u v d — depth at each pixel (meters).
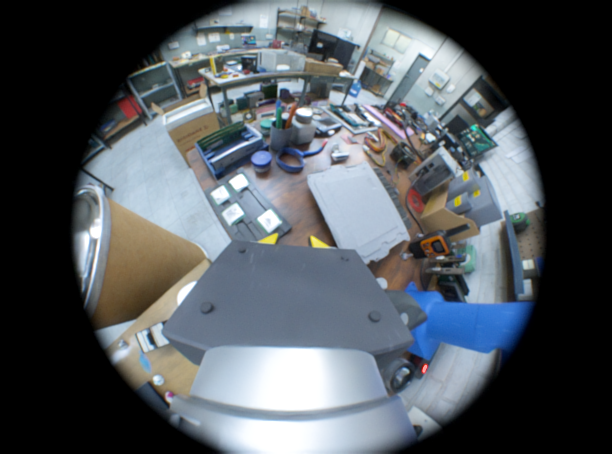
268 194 0.282
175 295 0.306
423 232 0.350
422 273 0.312
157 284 0.396
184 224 1.038
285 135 0.281
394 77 2.859
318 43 0.807
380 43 2.221
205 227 1.085
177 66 0.871
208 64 1.379
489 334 0.078
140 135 1.159
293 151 0.320
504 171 0.364
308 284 0.073
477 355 0.133
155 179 1.065
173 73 1.103
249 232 0.248
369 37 1.322
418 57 1.936
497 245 0.259
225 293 0.057
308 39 1.854
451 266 0.268
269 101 1.340
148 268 0.353
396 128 0.551
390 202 0.297
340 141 0.394
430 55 1.658
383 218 0.278
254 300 0.058
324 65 1.057
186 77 1.321
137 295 0.287
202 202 1.142
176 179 1.135
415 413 0.120
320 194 0.267
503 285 0.177
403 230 0.282
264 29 1.282
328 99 2.030
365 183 0.297
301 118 0.280
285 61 0.841
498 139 0.528
